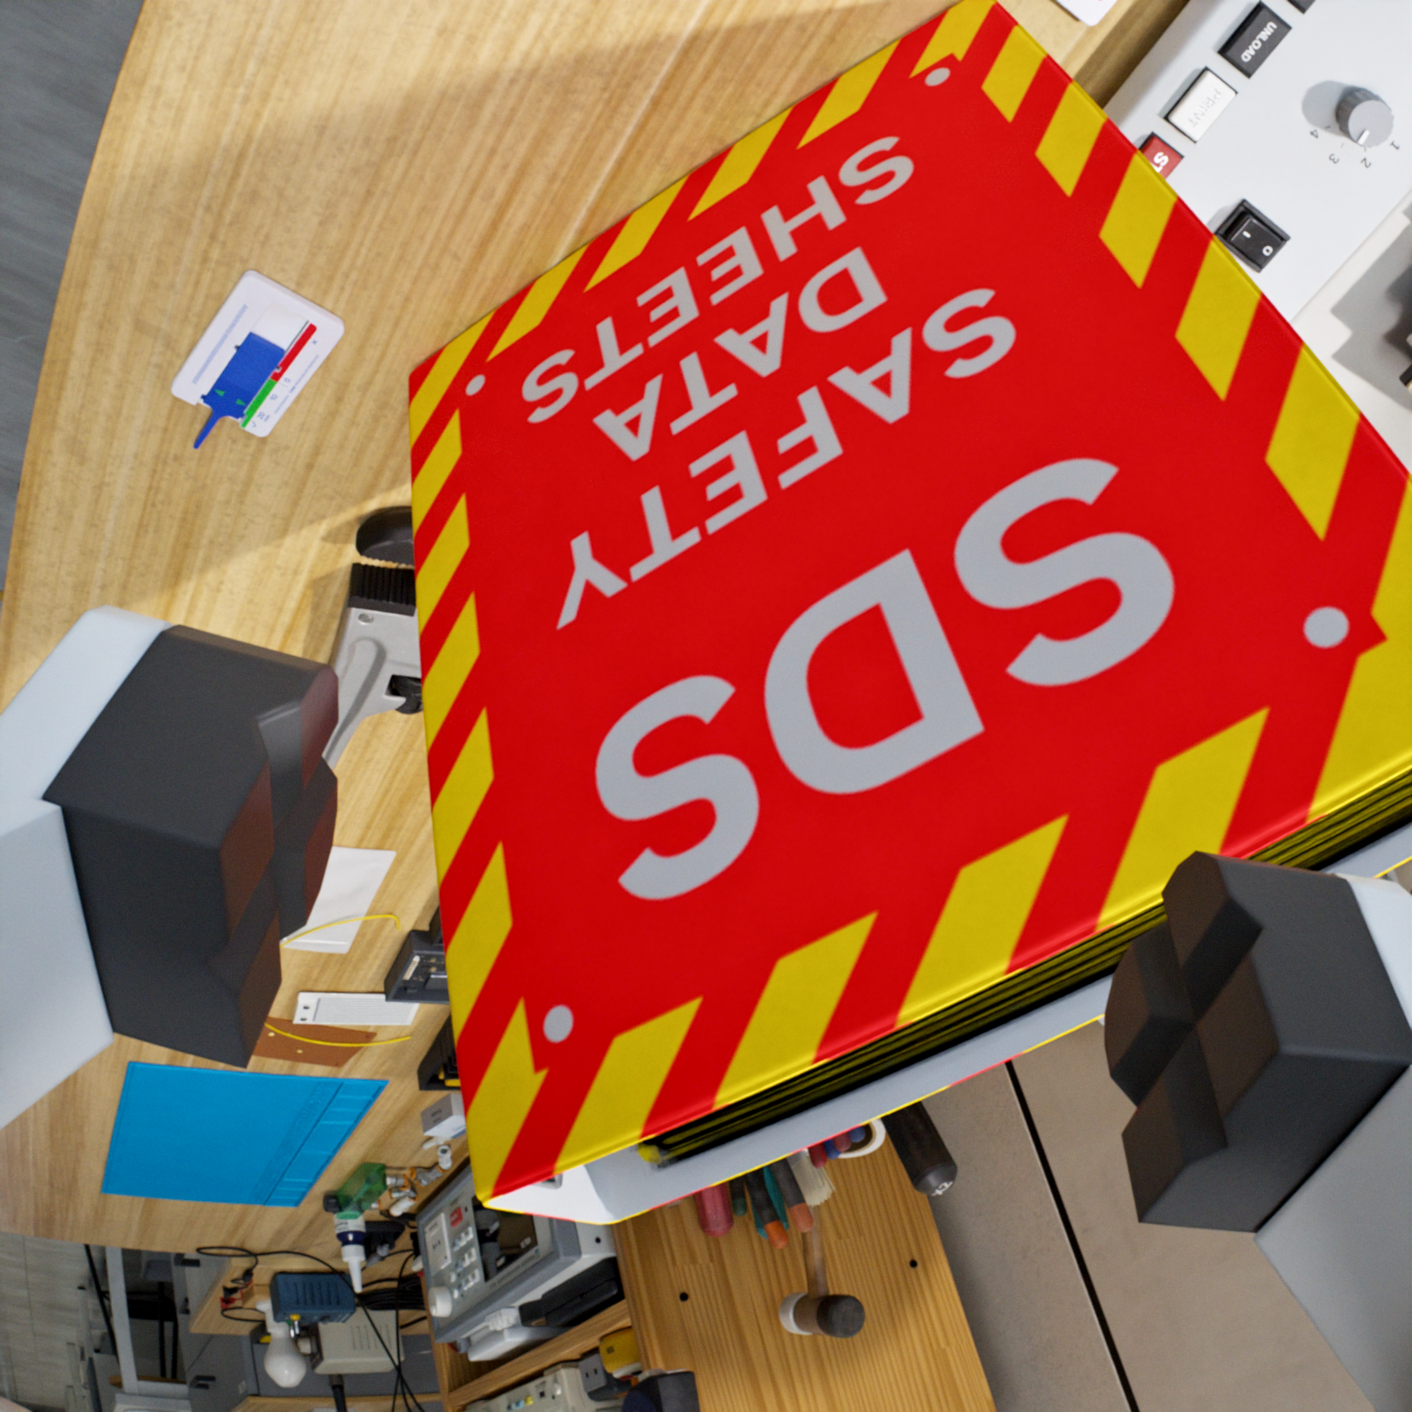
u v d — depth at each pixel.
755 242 0.375
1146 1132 0.069
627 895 0.278
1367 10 0.383
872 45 0.398
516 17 0.355
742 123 0.408
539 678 0.327
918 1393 0.976
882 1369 0.975
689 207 0.404
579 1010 0.269
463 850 0.310
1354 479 0.240
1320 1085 0.059
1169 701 0.237
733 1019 0.249
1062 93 0.341
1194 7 0.398
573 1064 0.262
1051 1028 0.269
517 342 0.415
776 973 0.250
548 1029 0.270
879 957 0.241
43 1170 0.934
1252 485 0.251
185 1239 1.158
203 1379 1.810
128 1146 0.919
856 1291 1.020
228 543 0.480
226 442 0.442
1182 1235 0.972
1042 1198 1.105
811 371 0.333
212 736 0.055
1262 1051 0.059
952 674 0.264
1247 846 0.217
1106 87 0.434
